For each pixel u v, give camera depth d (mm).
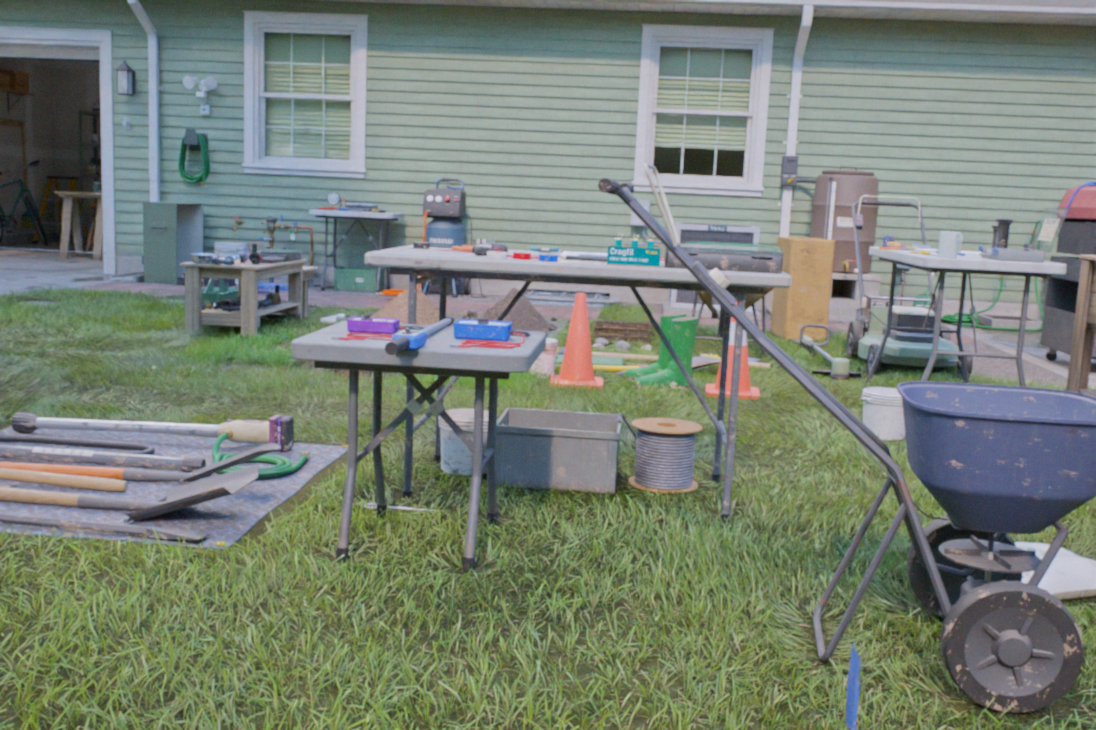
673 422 3556
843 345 7320
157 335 6265
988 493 2046
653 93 9594
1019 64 9242
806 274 7508
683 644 2189
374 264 3076
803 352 6573
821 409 4980
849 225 8998
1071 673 1973
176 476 3257
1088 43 9166
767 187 9600
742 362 5230
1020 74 9256
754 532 3058
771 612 2449
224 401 4529
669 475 3442
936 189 9463
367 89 9781
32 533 2748
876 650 2208
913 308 6414
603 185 2041
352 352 2538
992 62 9261
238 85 9895
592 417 3643
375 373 2900
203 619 2266
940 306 4778
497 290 9958
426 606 2397
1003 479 2030
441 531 2838
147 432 3764
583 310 5295
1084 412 2232
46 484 3191
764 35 9383
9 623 2202
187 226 10035
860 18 9312
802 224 9620
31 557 2586
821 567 2717
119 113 10035
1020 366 4785
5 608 2268
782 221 9552
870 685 2103
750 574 2626
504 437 3389
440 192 9433
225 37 9828
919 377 5932
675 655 2199
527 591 2517
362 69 9745
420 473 3411
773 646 2259
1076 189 6884
